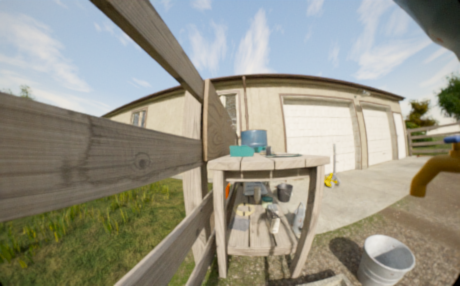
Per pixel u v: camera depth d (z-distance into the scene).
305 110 2.567
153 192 1.685
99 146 0.089
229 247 0.447
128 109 3.644
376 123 1.895
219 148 0.671
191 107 0.548
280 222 0.616
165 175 0.227
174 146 0.273
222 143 0.762
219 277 0.355
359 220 0.478
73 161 0.053
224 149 0.824
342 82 1.961
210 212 0.499
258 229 0.578
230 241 0.482
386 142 1.693
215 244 0.509
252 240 0.479
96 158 0.083
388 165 1.281
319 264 0.300
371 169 1.547
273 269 0.379
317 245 0.463
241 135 2.094
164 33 0.183
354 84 1.843
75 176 0.052
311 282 0.206
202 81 0.472
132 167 0.142
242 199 1.098
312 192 0.375
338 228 0.534
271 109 2.548
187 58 0.319
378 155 1.781
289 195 1.291
